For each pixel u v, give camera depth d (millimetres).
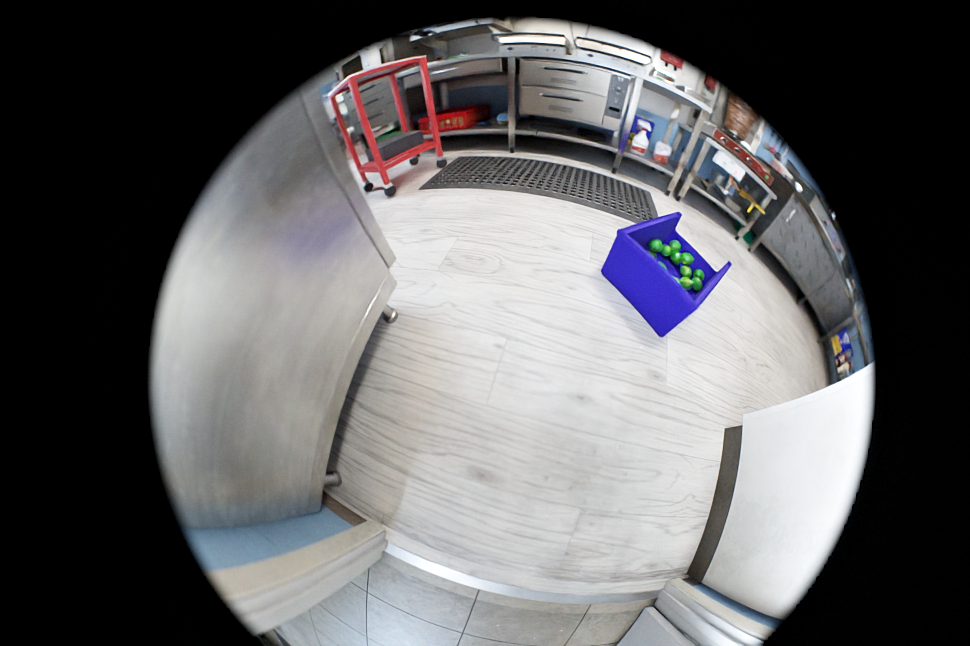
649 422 551
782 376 588
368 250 378
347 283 359
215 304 87
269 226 131
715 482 490
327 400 389
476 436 547
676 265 704
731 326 647
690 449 525
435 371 591
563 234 738
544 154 1012
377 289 461
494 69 329
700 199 1010
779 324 681
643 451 531
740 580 182
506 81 600
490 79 579
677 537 451
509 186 836
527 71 335
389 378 587
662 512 479
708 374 589
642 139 657
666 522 469
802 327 711
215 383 111
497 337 617
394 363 598
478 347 609
